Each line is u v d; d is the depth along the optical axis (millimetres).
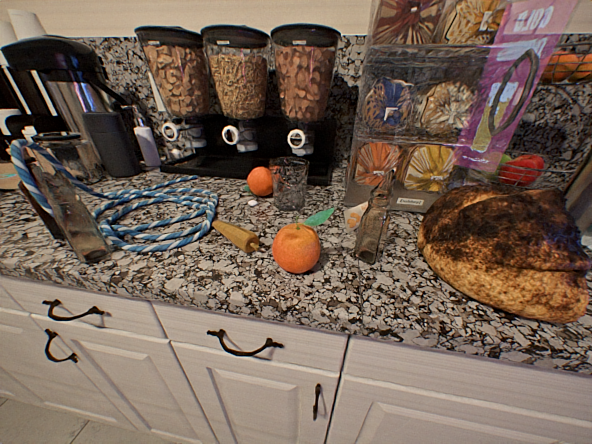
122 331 408
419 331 239
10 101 745
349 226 402
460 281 270
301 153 754
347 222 398
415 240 387
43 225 397
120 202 479
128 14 675
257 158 783
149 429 709
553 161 665
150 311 349
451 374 299
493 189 296
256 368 383
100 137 561
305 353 334
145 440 826
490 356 240
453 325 242
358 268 320
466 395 318
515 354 232
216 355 384
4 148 749
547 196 247
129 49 706
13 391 755
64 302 380
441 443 409
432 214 329
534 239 229
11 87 749
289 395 417
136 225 406
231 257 333
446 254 285
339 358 325
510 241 236
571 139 631
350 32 610
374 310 256
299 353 336
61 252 333
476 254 253
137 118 664
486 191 290
